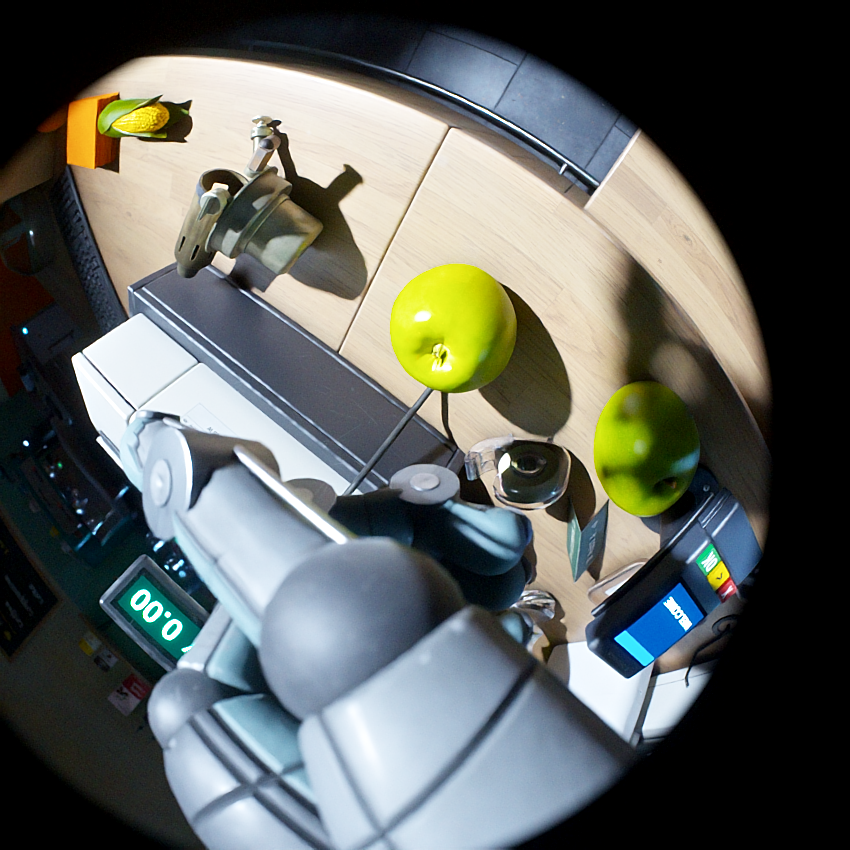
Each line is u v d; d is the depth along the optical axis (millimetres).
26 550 1828
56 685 1518
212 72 240
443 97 761
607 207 307
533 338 284
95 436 1780
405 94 585
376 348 388
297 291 396
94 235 546
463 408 373
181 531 57
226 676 53
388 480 359
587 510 350
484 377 248
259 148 230
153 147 347
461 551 82
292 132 267
